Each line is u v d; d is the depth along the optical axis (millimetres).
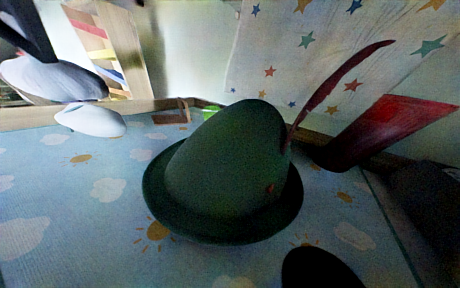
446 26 145
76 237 100
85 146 194
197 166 123
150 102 356
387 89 197
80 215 113
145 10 403
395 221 196
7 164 148
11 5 71
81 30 415
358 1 169
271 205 147
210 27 337
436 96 220
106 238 102
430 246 166
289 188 178
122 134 220
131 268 90
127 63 378
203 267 96
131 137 233
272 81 274
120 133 211
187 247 105
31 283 78
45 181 136
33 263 85
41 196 122
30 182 133
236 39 258
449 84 207
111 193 135
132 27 342
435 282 135
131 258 94
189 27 365
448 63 197
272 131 128
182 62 447
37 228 101
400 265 120
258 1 215
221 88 429
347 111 236
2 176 134
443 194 185
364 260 118
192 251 103
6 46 1107
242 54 274
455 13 139
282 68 250
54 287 78
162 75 537
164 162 181
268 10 214
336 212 160
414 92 230
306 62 225
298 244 120
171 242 106
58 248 93
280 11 204
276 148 128
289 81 254
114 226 110
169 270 92
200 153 125
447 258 148
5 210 108
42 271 82
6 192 121
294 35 217
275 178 129
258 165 118
